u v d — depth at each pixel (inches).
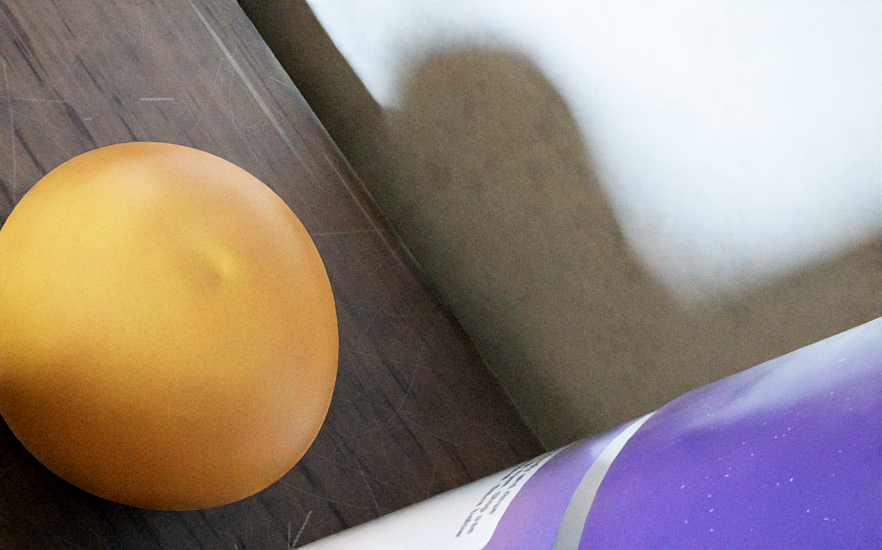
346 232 10.13
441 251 11.19
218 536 8.86
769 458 3.69
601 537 4.14
